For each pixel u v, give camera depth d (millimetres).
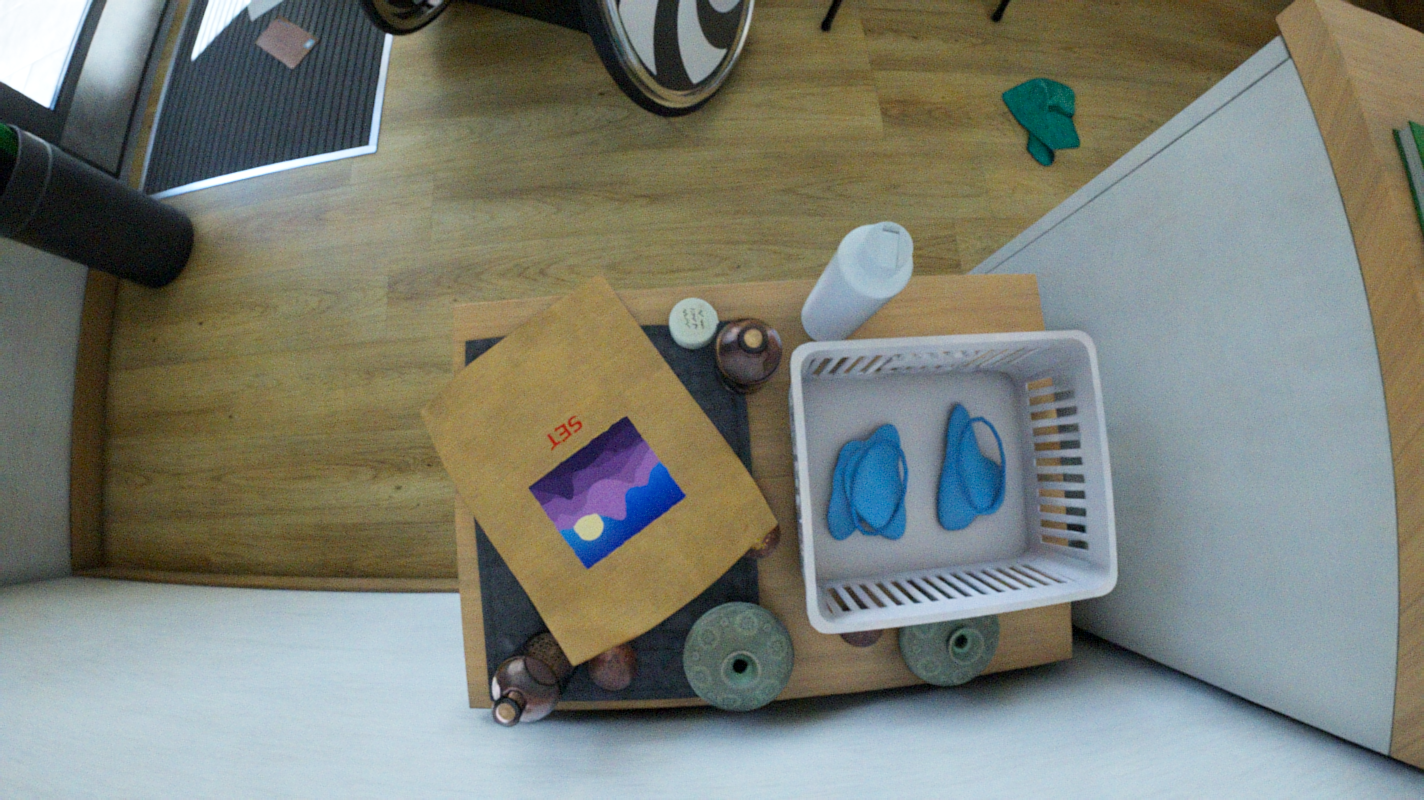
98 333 1072
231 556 1050
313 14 1211
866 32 1190
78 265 1015
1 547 791
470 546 450
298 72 1191
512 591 442
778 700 466
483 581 443
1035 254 561
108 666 477
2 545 793
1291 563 273
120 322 1117
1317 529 255
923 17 1198
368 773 341
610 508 449
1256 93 268
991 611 346
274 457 1077
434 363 1099
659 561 443
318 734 394
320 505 1065
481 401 459
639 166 1148
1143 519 418
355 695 482
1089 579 362
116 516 1059
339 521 1061
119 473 1072
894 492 441
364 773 341
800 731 404
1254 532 304
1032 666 467
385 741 393
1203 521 351
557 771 359
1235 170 297
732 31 1099
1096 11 1209
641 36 864
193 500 1065
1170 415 385
